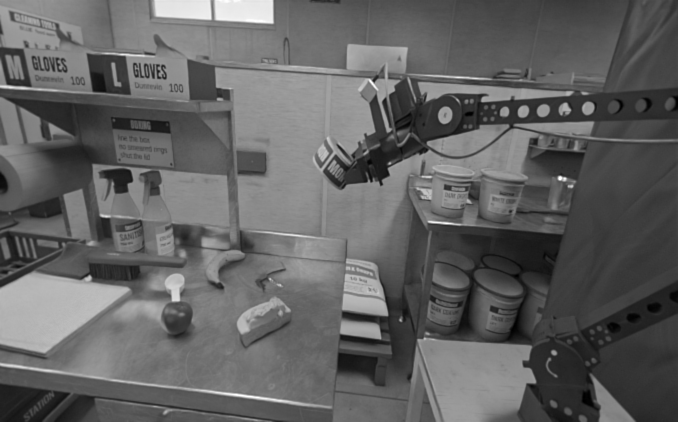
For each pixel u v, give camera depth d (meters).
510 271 1.779
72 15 3.818
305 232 2.071
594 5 3.893
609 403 0.593
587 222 0.985
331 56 4.298
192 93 0.673
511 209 1.378
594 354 0.434
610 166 0.911
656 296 0.393
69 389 0.538
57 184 0.781
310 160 1.935
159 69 0.657
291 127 1.888
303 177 1.968
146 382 0.524
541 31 4.016
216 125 0.769
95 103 0.665
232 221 0.916
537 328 0.513
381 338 1.639
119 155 0.891
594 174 0.965
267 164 1.964
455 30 4.091
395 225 2.008
